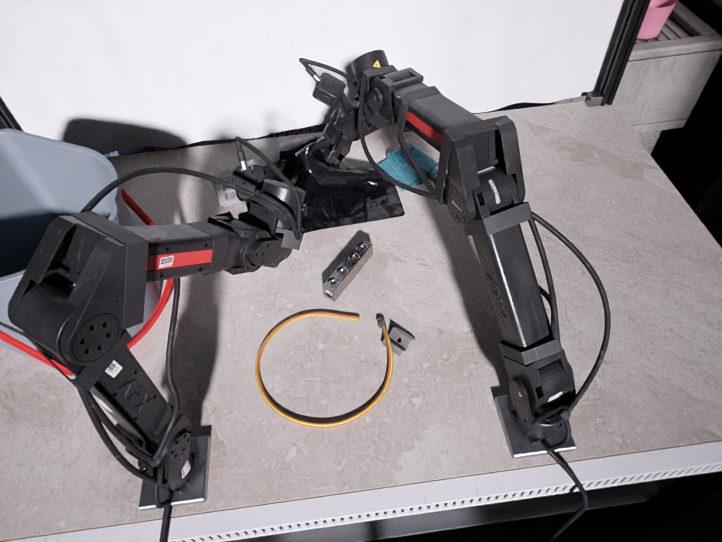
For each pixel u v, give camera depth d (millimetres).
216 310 946
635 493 1264
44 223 1014
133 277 481
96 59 1102
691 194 2213
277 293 964
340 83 887
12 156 927
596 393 804
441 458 753
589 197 1081
